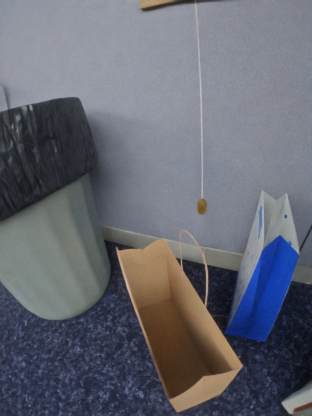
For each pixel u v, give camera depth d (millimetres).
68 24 429
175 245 737
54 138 346
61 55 499
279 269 347
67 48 480
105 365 440
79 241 483
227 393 365
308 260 567
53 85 572
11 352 435
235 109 436
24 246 374
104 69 489
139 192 683
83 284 533
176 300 546
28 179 318
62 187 401
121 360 454
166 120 515
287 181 477
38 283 438
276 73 356
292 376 366
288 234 408
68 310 526
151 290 568
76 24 425
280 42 312
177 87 456
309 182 453
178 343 491
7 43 519
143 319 560
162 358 457
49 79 564
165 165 591
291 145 428
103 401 357
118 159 642
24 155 300
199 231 674
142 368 435
